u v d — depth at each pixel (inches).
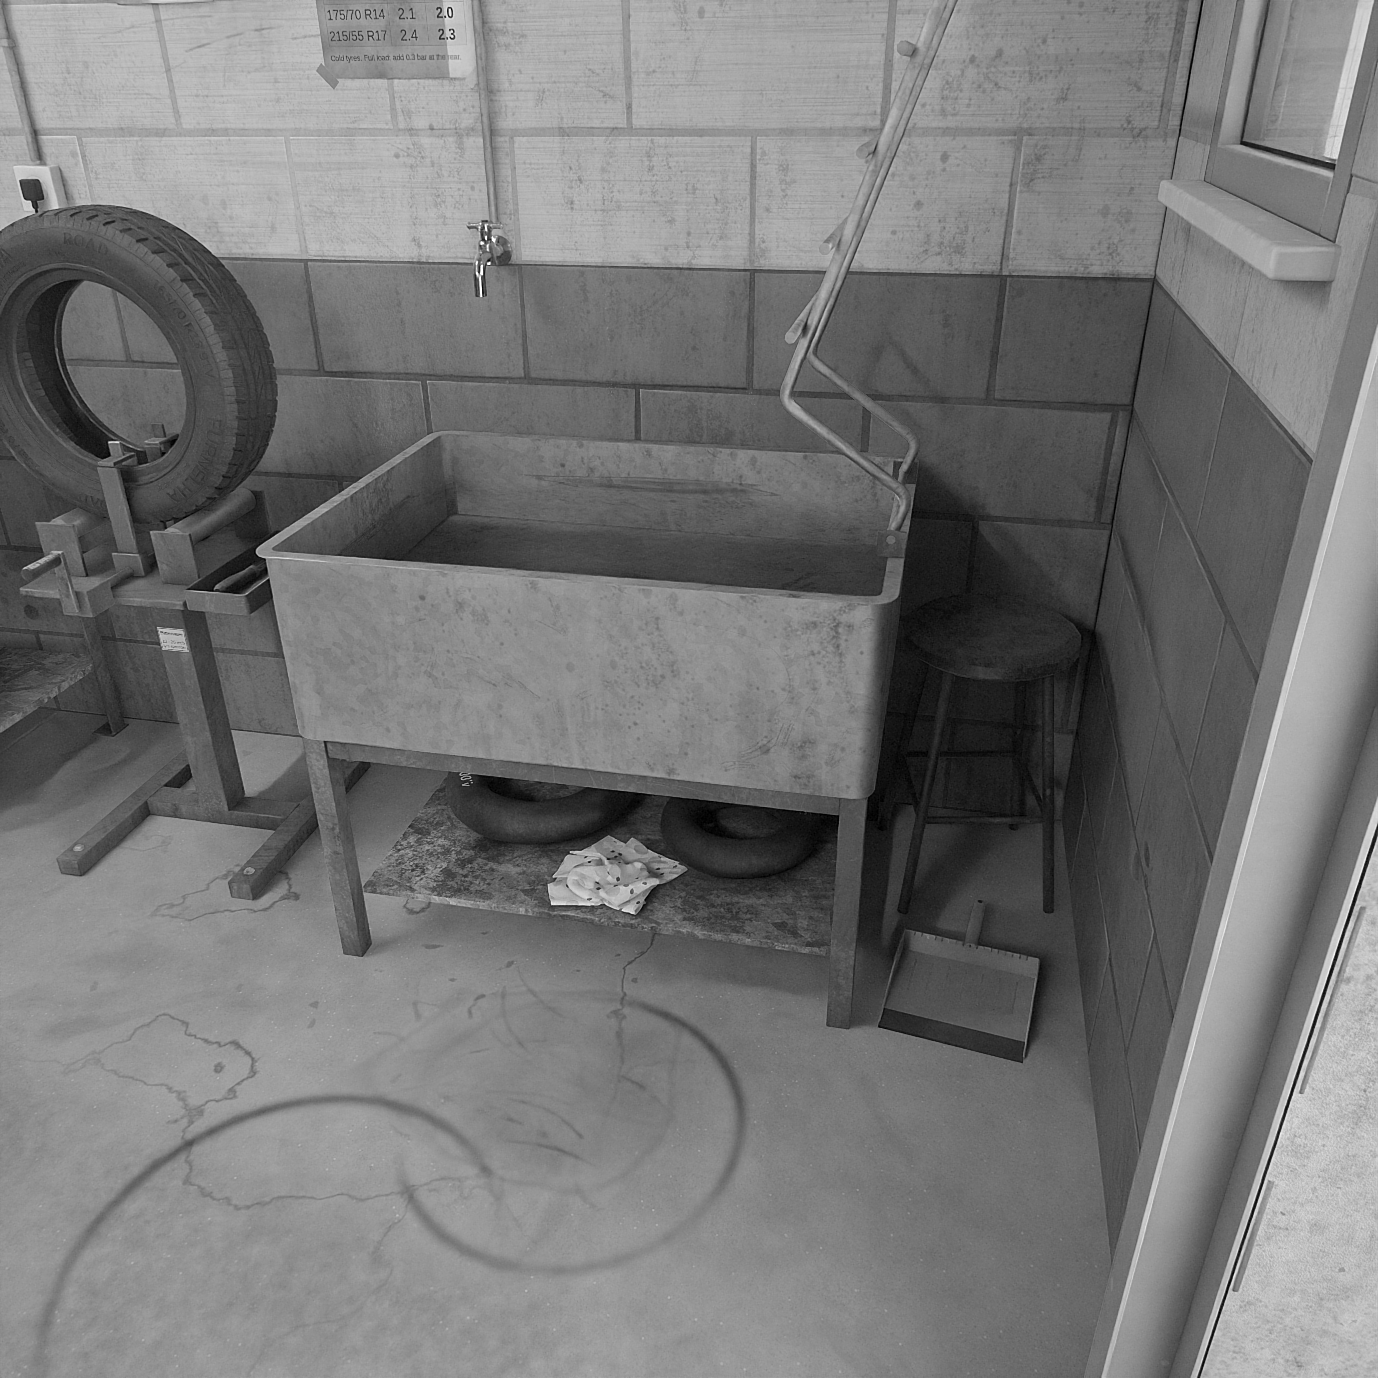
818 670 65.58
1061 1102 72.36
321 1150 69.61
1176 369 67.87
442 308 90.26
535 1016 79.39
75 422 89.49
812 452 87.63
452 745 73.61
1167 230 75.30
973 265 80.64
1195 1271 44.46
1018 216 78.63
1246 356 52.11
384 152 85.70
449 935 86.97
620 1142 69.94
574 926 87.77
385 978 82.88
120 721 114.82
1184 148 72.15
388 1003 80.63
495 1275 62.24
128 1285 61.92
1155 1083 56.30
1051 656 79.37
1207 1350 43.70
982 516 88.73
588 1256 63.20
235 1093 73.59
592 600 66.63
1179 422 65.55
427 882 84.03
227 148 88.11
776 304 84.73
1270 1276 41.11
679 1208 65.83
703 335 86.86
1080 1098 72.63
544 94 81.53
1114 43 72.96
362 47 82.52
